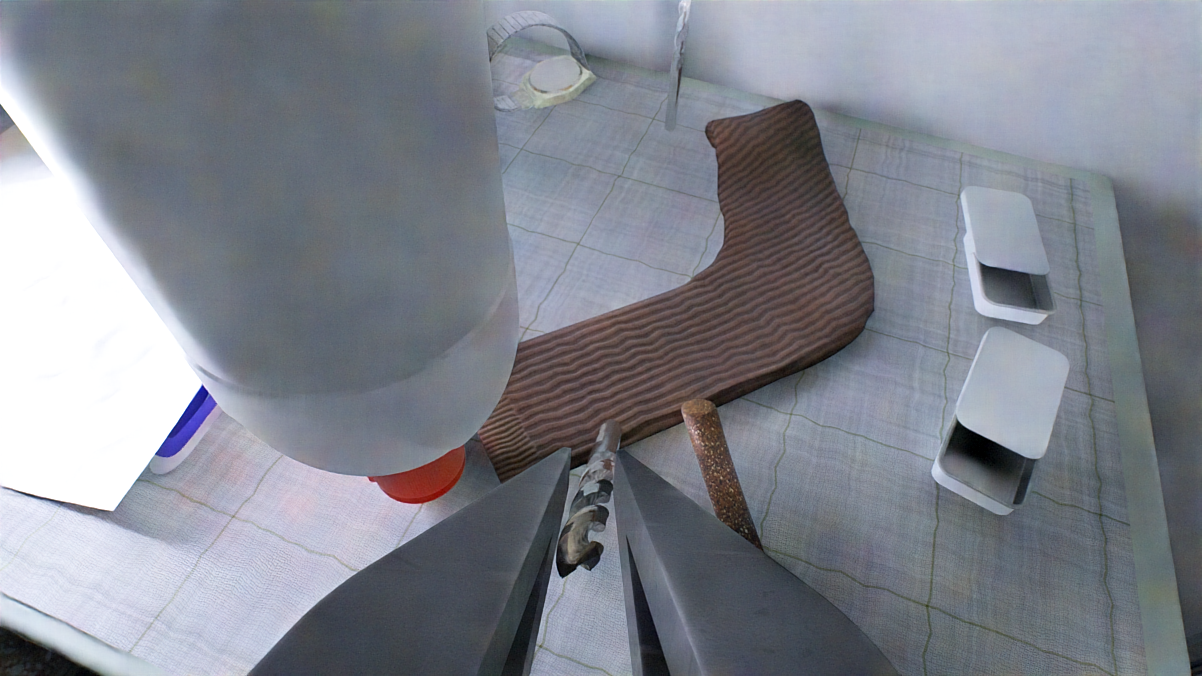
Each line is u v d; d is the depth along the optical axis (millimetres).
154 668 203
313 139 98
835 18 374
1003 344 279
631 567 109
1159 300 427
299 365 132
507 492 103
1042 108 369
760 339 285
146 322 282
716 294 301
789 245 323
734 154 350
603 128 385
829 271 313
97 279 296
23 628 209
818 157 363
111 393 258
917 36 365
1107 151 374
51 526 227
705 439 236
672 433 259
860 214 347
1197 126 349
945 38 361
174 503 233
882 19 366
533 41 447
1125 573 232
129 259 117
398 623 68
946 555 234
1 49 85
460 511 95
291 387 138
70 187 107
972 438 263
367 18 91
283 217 105
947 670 210
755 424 264
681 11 334
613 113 395
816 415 267
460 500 239
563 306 298
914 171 372
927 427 266
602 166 363
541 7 431
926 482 251
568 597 219
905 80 384
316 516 233
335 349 131
